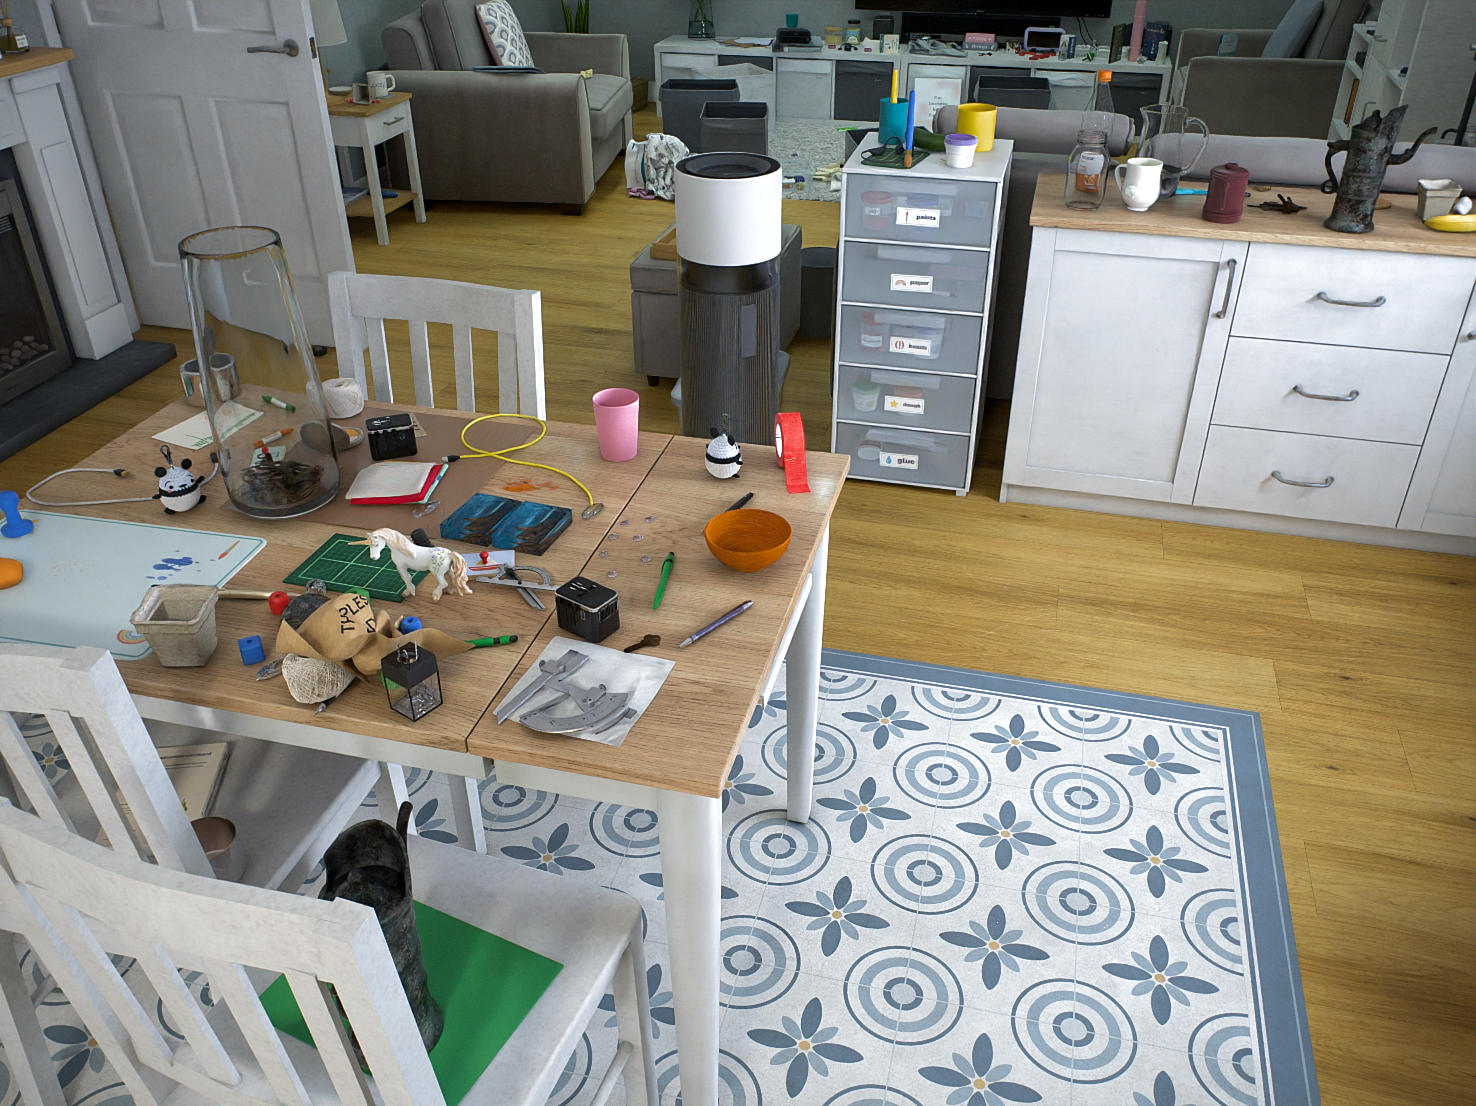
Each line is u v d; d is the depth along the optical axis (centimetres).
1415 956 204.8
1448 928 209.8
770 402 294.1
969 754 248.0
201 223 420.1
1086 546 316.7
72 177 390.7
